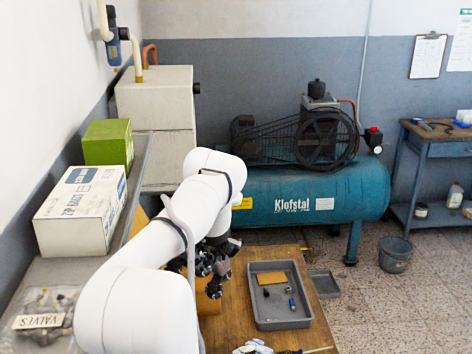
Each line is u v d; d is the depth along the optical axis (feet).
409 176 11.131
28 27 2.925
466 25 9.441
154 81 5.488
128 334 1.259
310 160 8.741
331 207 8.971
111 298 1.298
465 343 7.852
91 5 4.699
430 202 11.391
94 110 4.646
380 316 8.459
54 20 3.463
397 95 10.063
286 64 9.489
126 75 5.792
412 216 10.751
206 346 4.214
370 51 9.523
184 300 1.331
